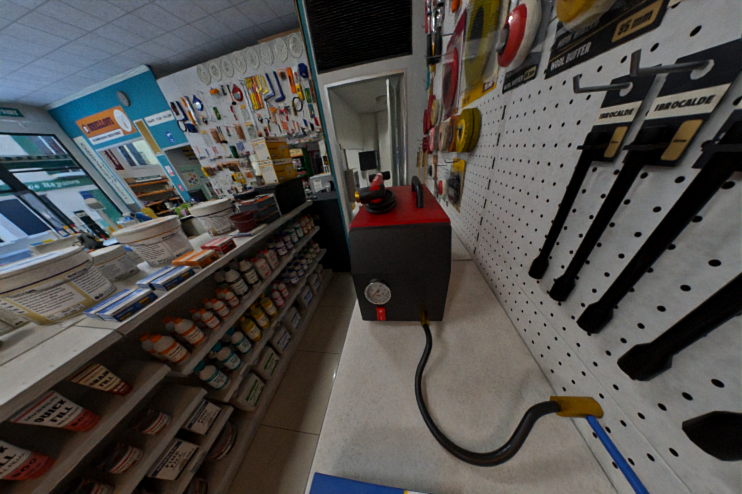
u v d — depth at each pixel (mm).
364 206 405
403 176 1756
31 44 2650
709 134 111
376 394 276
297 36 3296
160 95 4041
